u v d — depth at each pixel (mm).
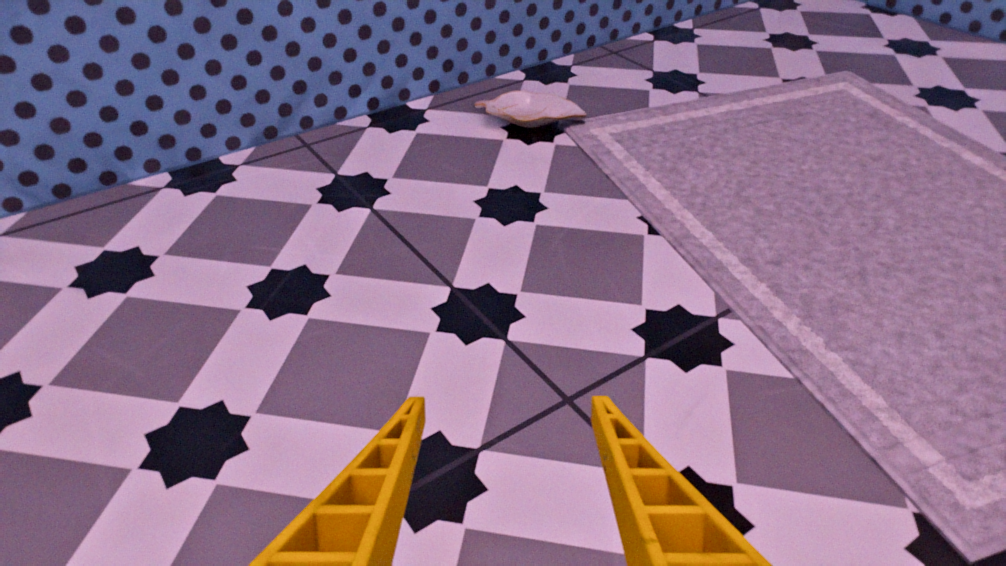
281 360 568
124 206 737
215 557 441
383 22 842
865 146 818
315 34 803
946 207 722
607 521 458
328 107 858
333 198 748
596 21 1029
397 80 893
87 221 717
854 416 518
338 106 865
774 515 461
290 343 583
